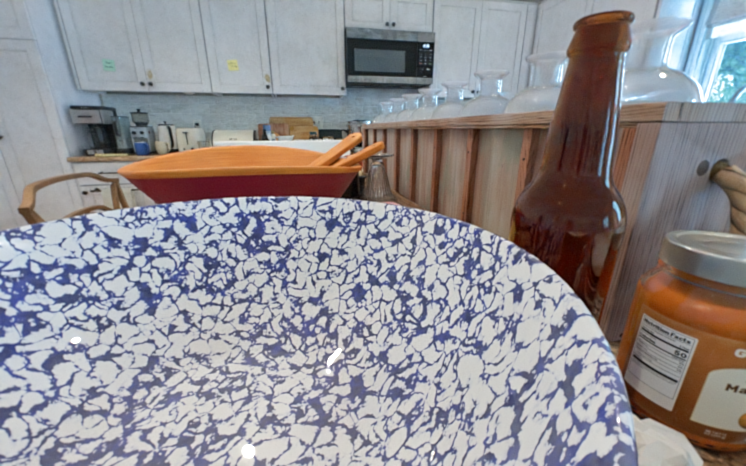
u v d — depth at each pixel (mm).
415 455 140
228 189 387
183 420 186
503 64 3038
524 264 154
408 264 236
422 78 2835
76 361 196
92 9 2270
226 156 652
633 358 209
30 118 2166
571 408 85
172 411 192
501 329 149
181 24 2407
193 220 271
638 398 207
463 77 2993
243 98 2917
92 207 896
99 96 2685
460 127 499
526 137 368
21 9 1987
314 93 2748
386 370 201
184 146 2483
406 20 2737
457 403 146
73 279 215
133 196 2377
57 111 2196
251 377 218
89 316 213
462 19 2834
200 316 250
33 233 207
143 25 2354
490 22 2894
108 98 2696
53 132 2212
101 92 2617
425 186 676
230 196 395
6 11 1979
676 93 2215
